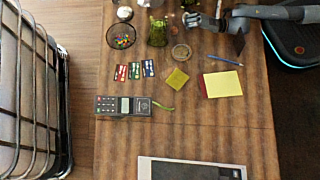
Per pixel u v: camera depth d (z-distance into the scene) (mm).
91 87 2546
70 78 2632
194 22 1478
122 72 1563
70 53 2711
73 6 2865
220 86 1393
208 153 1326
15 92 1700
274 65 2180
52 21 2882
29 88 1883
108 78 1577
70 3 2887
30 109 1850
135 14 1650
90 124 2446
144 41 1584
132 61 1568
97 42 2667
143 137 1429
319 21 1332
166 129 1410
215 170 1197
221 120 1353
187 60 1469
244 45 1286
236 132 1320
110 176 1417
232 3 1509
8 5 1738
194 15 1397
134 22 1636
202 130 1363
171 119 1418
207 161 1317
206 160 1319
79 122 2479
